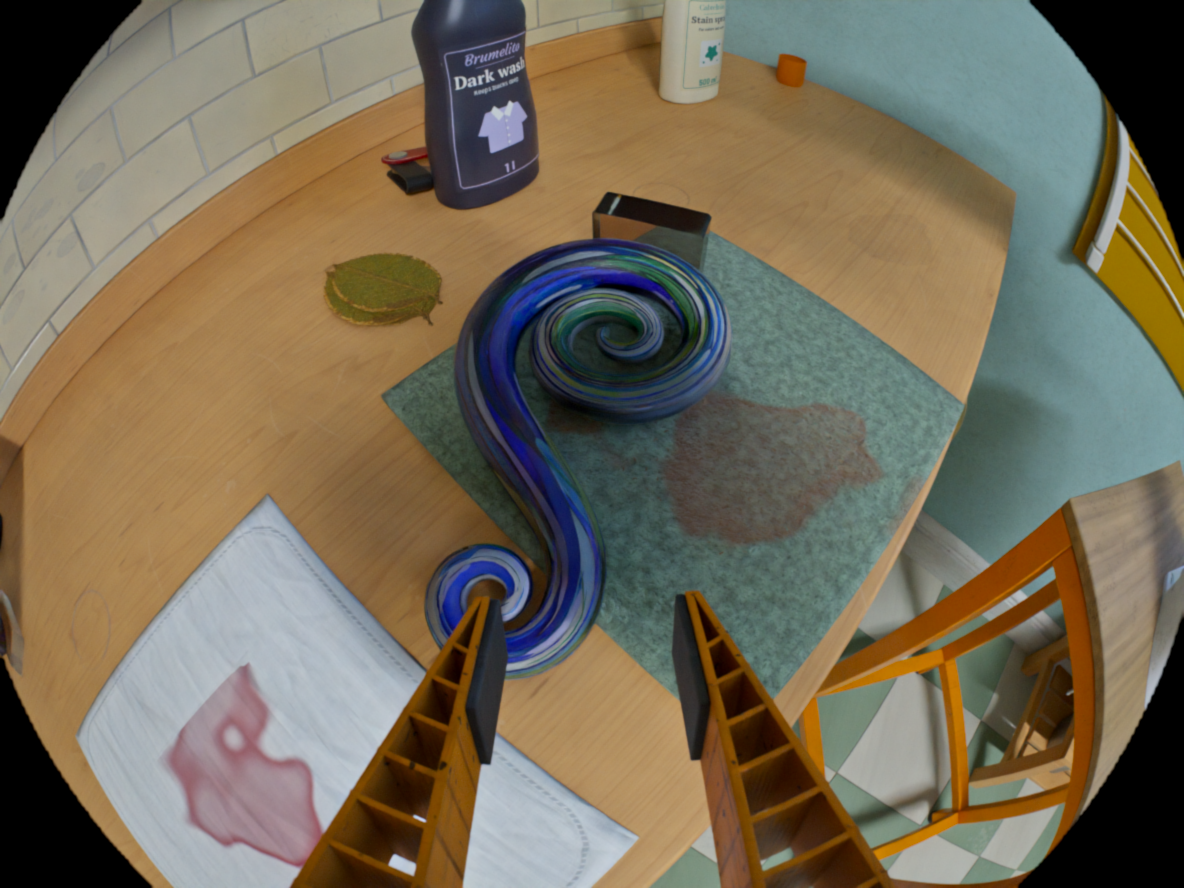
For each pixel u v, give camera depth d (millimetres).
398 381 336
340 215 449
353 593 260
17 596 225
